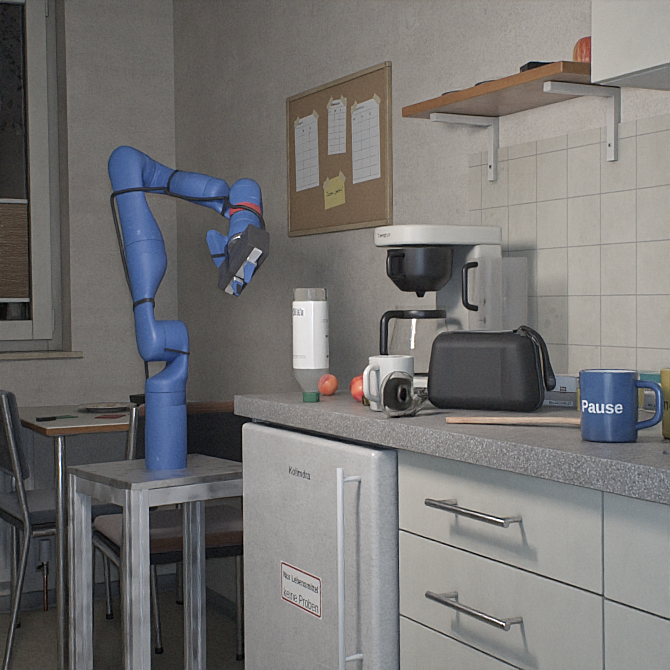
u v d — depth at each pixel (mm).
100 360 4286
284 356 3595
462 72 2707
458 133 2727
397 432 1838
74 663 2633
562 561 1547
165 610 4137
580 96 2335
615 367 2258
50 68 4299
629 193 2213
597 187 2292
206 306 4160
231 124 3920
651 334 2169
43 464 4197
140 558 2407
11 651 3407
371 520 1920
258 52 3713
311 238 3413
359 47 3134
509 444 1577
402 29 2937
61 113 4279
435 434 1740
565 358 2390
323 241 3346
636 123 2192
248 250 2346
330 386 2373
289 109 3496
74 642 2631
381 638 1923
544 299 2446
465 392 2026
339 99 3214
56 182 4317
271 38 3624
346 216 3195
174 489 2445
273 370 3669
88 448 4272
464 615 1755
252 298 3800
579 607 1519
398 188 2971
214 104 4048
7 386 4132
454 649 1781
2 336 4217
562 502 1544
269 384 3698
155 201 4371
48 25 4293
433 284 2322
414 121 2896
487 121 2569
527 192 2489
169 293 4404
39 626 3959
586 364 2333
